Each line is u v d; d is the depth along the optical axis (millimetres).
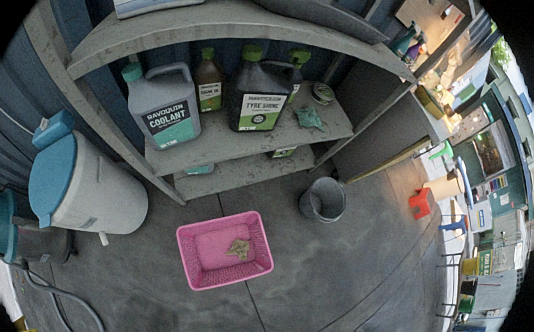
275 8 171
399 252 1120
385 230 1160
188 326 672
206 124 542
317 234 1029
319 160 1007
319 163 1015
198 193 849
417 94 439
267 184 1076
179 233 701
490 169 1789
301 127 623
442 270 1193
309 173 1171
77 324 375
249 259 893
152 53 400
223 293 797
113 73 314
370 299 923
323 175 1193
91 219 394
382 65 262
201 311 729
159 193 911
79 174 308
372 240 1100
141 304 650
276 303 828
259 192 1047
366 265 1016
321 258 978
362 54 229
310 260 961
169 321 656
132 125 548
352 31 220
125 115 482
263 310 799
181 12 144
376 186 1291
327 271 952
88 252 650
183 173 866
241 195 1017
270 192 1062
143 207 774
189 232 794
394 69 275
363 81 649
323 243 1016
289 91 405
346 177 981
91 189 367
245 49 297
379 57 237
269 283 867
